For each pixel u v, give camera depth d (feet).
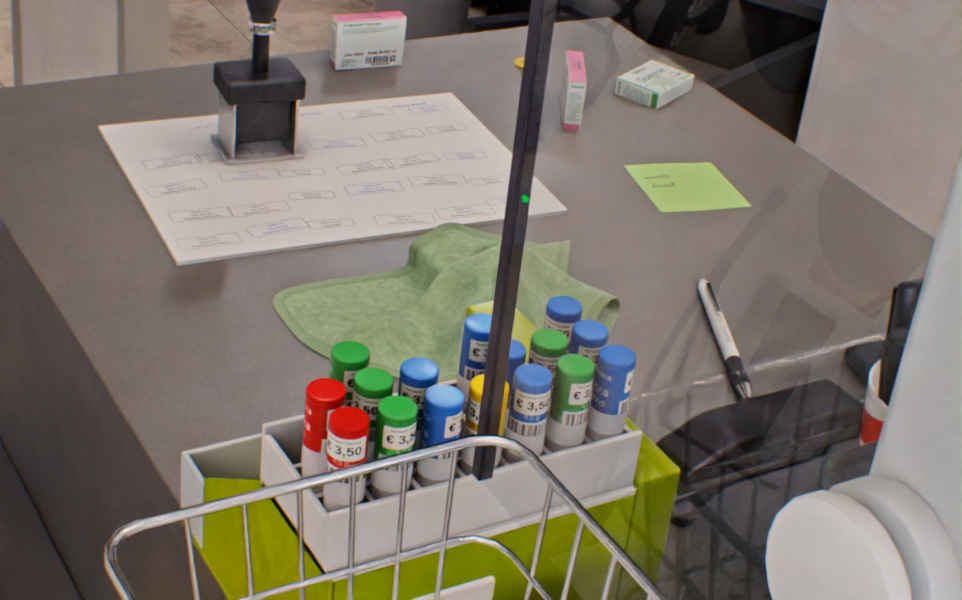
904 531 1.467
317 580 1.831
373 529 2.282
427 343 3.393
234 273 3.562
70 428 3.466
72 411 3.426
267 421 3.112
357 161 4.069
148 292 3.456
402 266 3.670
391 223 3.816
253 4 3.836
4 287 3.771
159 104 4.241
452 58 4.720
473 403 2.314
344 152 4.104
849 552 1.461
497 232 3.857
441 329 3.416
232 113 3.923
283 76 3.940
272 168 3.985
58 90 4.244
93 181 3.845
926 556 1.456
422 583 2.376
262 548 2.485
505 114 4.431
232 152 3.971
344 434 2.193
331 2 13.327
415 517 2.314
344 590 2.299
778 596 1.564
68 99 4.205
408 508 2.298
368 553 2.301
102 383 3.171
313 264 3.633
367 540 2.287
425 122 4.308
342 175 3.995
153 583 3.121
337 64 4.542
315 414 2.256
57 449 3.601
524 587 2.502
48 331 3.483
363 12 13.219
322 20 12.977
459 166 4.110
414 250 3.591
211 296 3.471
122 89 4.293
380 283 3.584
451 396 2.283
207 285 3.507
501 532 2.411
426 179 4.028
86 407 3.321
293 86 3.942
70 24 8.078
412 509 2.303
